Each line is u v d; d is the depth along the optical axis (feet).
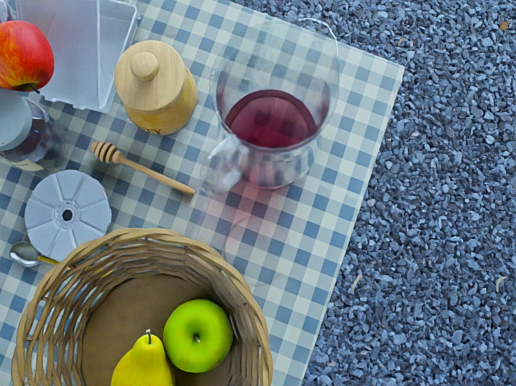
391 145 4.474
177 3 2.019
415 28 4.680
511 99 4.570
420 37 4.668
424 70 4.608
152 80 1.614
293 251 1.852
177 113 1.721
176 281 1.801
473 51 4.657
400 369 4.152
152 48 1.636
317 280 1.836
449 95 4.581
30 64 1.509
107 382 1.740
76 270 1.603
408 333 4.189
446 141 4.499
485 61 4.631
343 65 1.981
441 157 4.459
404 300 4.247
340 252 1.854
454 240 4.330
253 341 1.589
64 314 1.657
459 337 4.195
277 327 1.804
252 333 1.602
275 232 1.864
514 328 4.212
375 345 4.199
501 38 4.691
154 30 1.997
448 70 4.642
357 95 1.960
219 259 1.573
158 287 1.798
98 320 1.776
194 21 2.006
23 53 1.487
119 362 1.610
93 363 1.749
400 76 1.977
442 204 4.378
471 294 4.251
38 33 1.548
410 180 4.430
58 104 1.939
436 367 4.195
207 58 1.979
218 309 1.643
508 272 4.292
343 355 4.171
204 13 2.012
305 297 1.824
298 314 1.813
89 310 1.764
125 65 1.625
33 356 1.775
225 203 1.880
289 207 1.881
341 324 4.218
